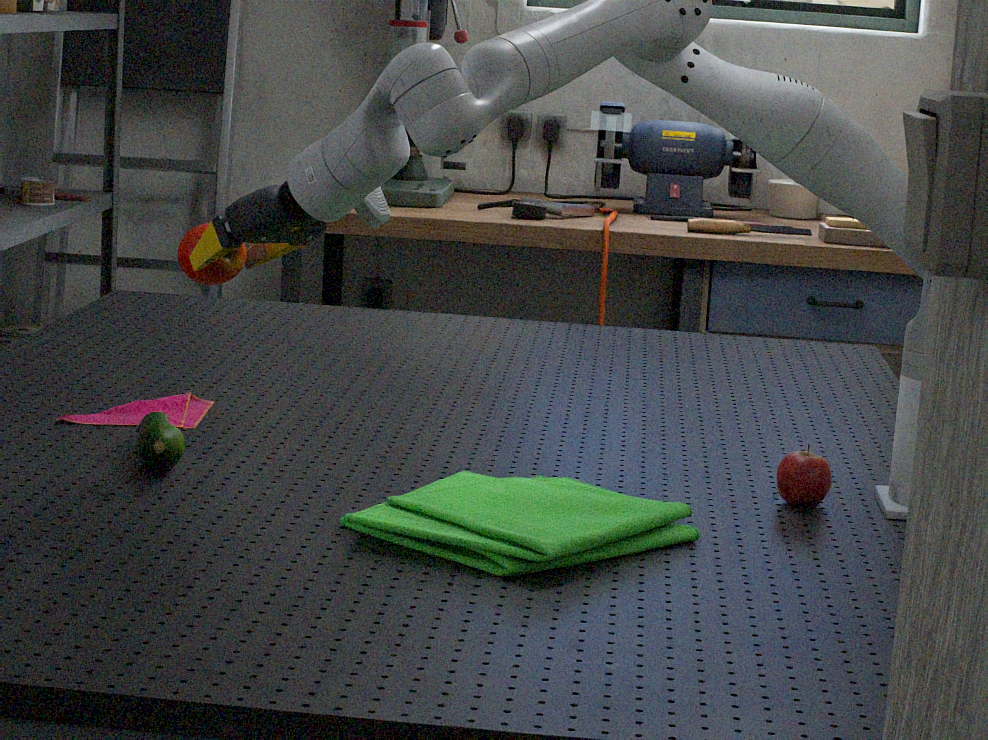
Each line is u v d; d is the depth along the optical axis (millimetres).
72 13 3570
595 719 1406
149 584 1657
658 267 4306
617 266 4313
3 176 4371
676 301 4279
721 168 3981
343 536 1842
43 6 3490
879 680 1523
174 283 4403
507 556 1749
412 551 1807
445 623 1604
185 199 4363
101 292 3925
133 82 4168
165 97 4322
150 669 1450
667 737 1378
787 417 2517
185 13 4160
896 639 858
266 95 4303
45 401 2342
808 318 3687
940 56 4165
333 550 1794
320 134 4309
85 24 3560
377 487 2034
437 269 4347
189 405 2365
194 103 4319
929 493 799
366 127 1753
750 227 3702
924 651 782
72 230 4399
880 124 4204
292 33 4271
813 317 3686
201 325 2930
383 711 1397
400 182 3997
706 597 1718
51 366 2555
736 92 1947
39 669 1433
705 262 3700
